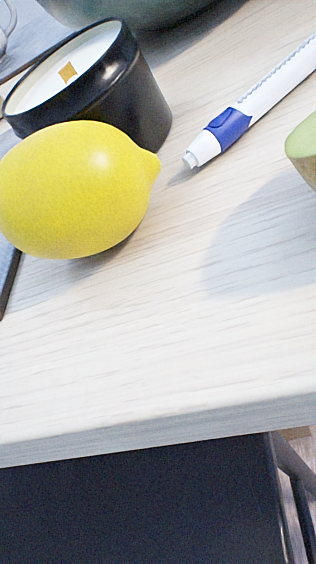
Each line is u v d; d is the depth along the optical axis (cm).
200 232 15.4
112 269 16.7
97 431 12.9
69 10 26.2
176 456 40.4
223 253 14.1
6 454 15.3
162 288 14.6
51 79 21.8
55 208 14.0
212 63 23.4
